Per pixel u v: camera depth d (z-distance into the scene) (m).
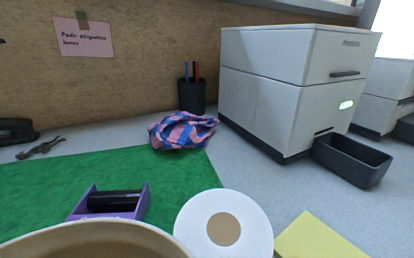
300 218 0.230
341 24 0.852
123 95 0.494
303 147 0.347
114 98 0.485
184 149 0.370
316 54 0.263
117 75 0.469
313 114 0.320
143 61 0.488
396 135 0.446
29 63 0.380
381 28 0.676
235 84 0.414
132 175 0.296
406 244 0.215
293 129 0.308
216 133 0.448
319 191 0.286
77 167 0.309
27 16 0.355
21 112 0.402
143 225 0.113
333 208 0.258
